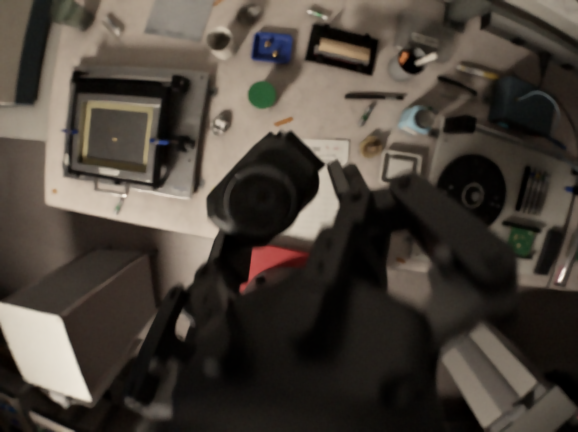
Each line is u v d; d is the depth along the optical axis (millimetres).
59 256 1759
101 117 639
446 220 78
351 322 71
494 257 59
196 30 653
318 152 725
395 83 685
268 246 751
